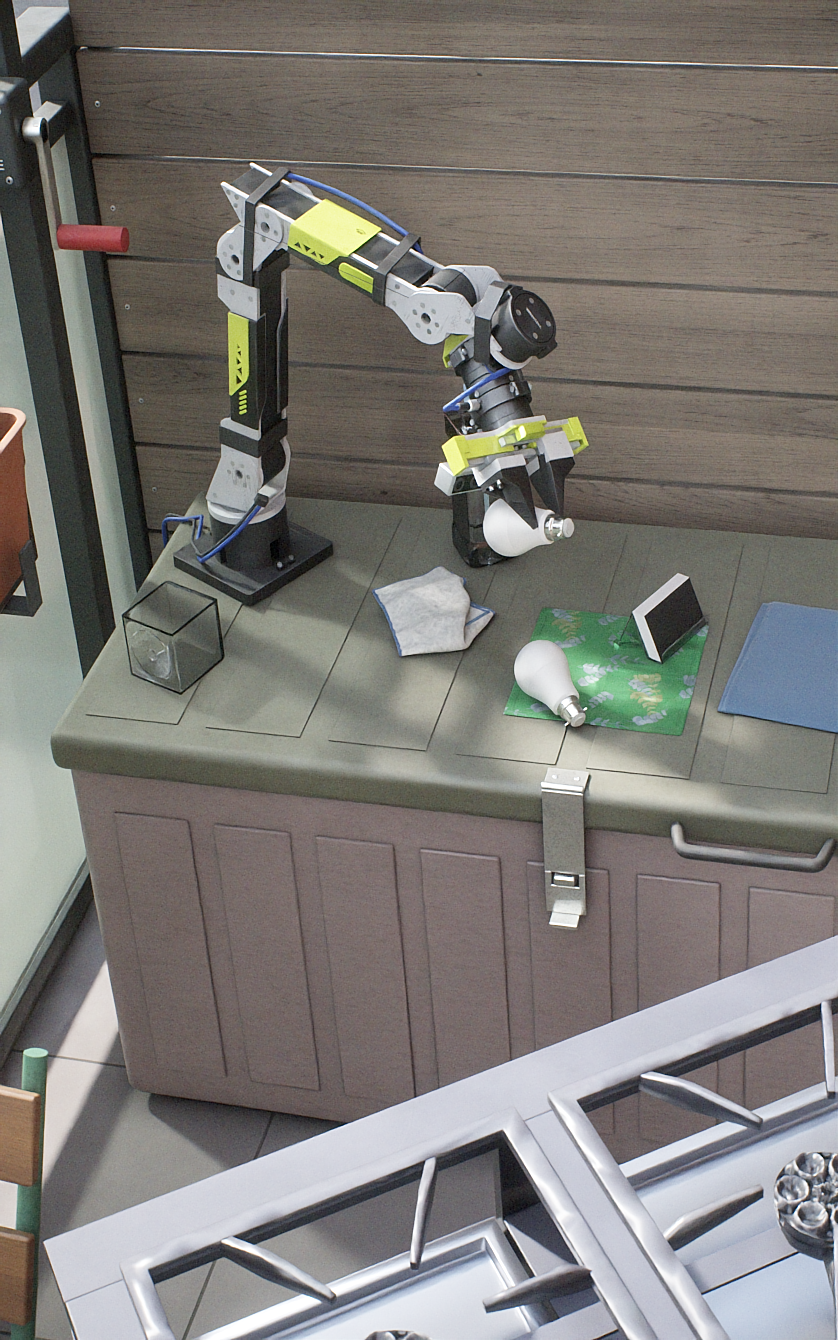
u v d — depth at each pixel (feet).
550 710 7.705
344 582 8.463
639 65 7.906
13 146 7.461
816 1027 7.663
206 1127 8.698
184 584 8.528
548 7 7.848
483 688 7.845
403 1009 8.128
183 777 7.742
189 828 7.922
